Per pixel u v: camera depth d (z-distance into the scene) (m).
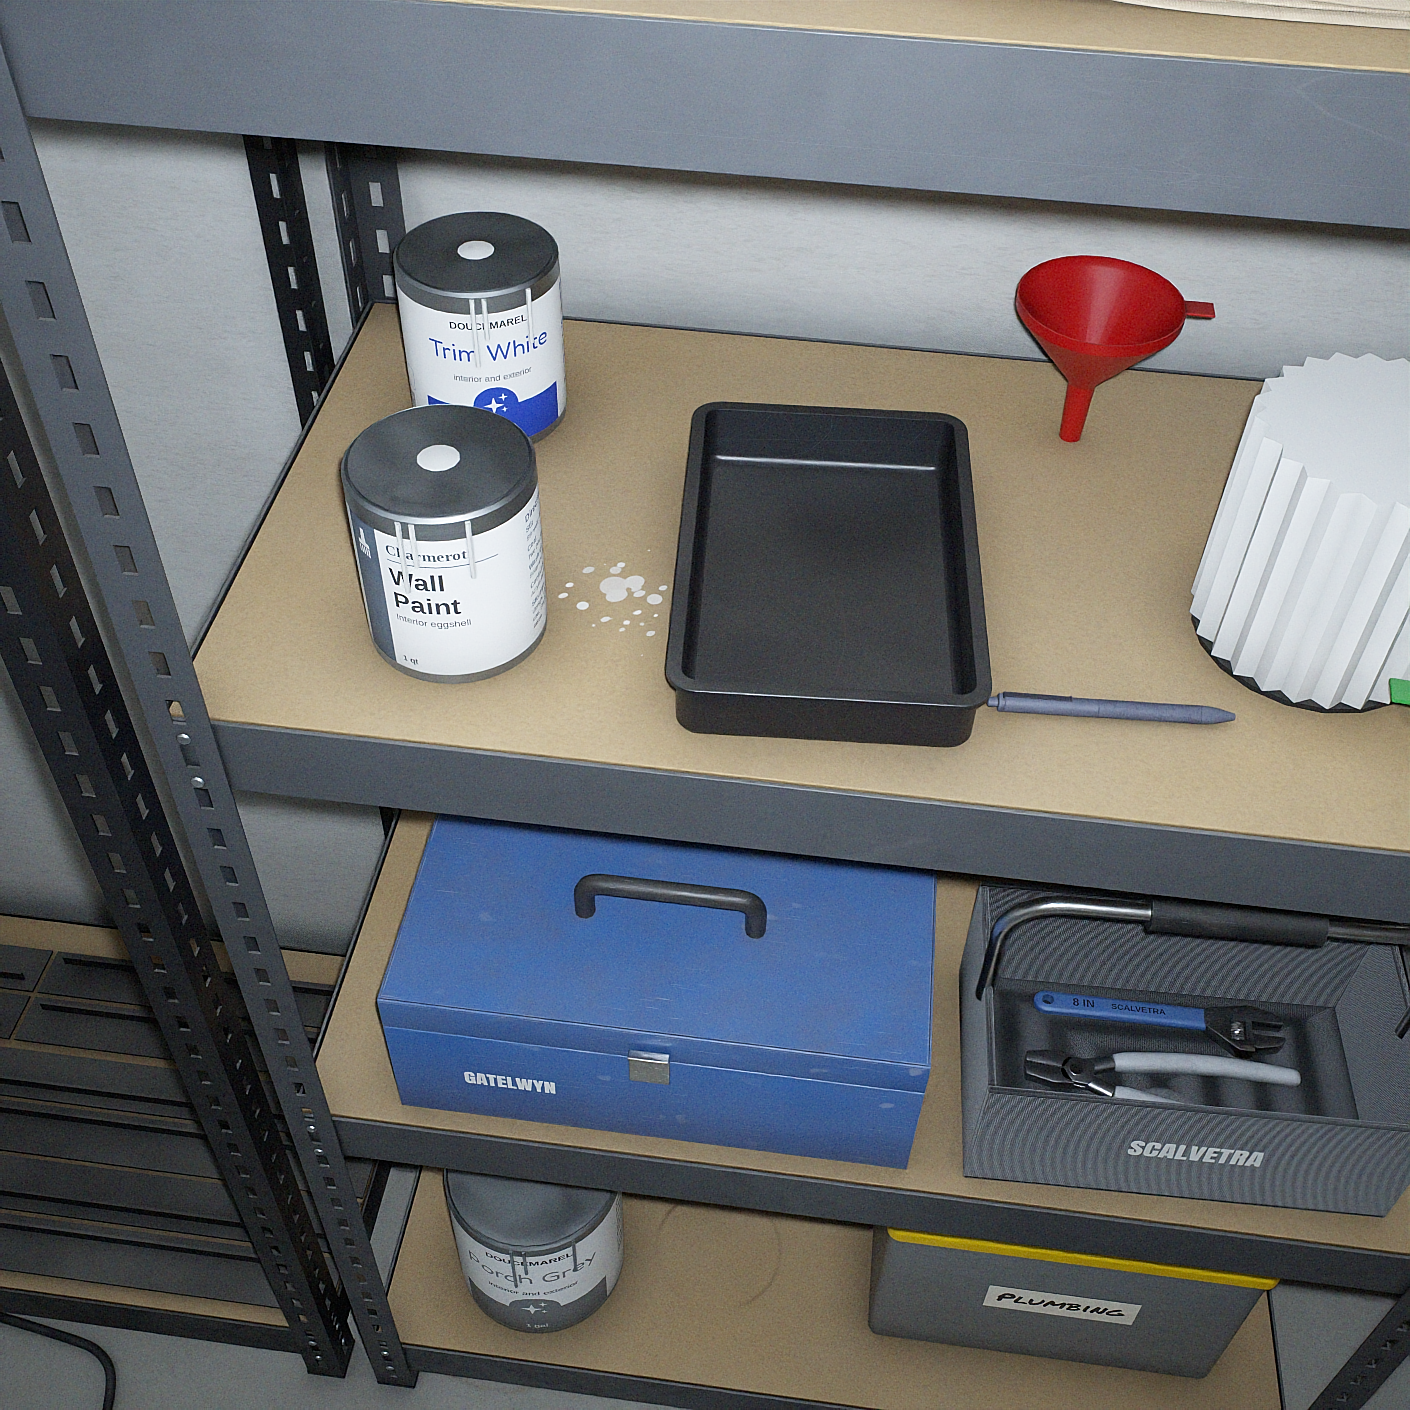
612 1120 1.209
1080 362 1.010
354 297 1.174
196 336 1.284
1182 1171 1.163
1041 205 1.107
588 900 1.165
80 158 1.179
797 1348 1.563
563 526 1.022
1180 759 0.890
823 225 1.140
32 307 0.696
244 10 0.589
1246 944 1.257
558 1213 1.454
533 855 1.220
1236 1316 1.435
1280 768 0.887
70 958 1.841
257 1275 1.596
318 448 1.074
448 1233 1.638
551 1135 1.220
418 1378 1.633
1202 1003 1.308
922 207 1.120
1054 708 0.905
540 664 0.933
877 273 1.162
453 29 0.584
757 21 0.573
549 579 0.986
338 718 0.900
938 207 1.118
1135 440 1.099
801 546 1.008
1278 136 0.573
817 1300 1.597
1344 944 1.245
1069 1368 1.554
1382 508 0.811
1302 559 0.859
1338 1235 1.175
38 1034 1.785
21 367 1.331
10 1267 1.596
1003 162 0.593
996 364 1.160
